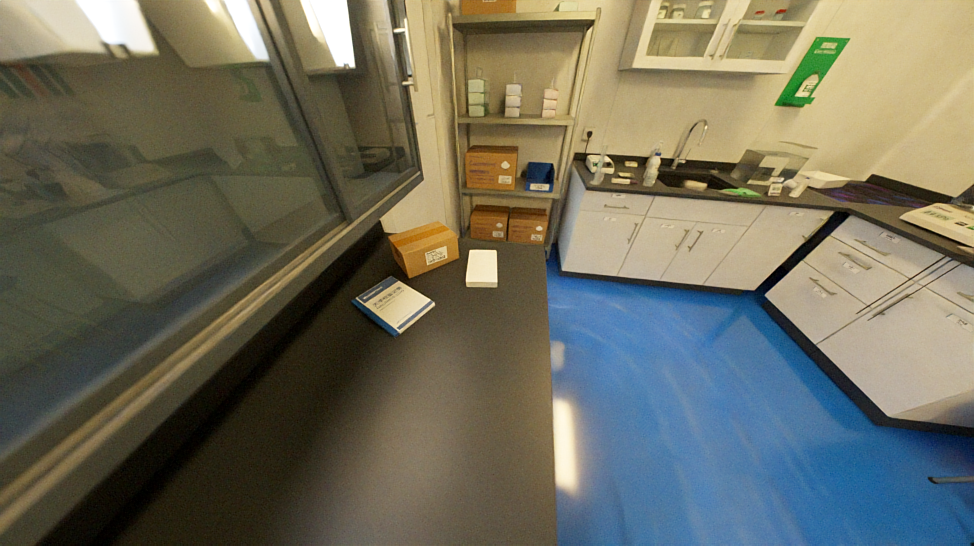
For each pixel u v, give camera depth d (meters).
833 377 1.325
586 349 1.530
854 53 1.298
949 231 0.989
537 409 0.465
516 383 0.507
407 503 0.356
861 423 1.141
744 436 1.121
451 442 0.422
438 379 0.515
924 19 1.160
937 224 1.025
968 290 0.883
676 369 1.409
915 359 1.002
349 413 0.458
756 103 1.540
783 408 1.215
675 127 1.720
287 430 0.432
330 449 0.411
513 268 0.819
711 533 0.867
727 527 0.877
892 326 1.085
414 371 0.529
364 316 0.654
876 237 1.172
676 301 1.857
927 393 0.957
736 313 1.751
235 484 0.368
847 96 1.422
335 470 0.387
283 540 0.321
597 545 0.855
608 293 1.934
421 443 0.420
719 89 1.533
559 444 1.121
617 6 1.374
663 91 1.598
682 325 1.670
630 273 1.888
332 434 0.429
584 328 1.662
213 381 0.452
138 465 0.354
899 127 1.461
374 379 0.514
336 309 0.674
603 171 1.668
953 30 1.159
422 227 0.843
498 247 0.922
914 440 1.070
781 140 1.642
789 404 1.229
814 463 1.022
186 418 0.412
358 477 0.380
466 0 1.303
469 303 0.692
